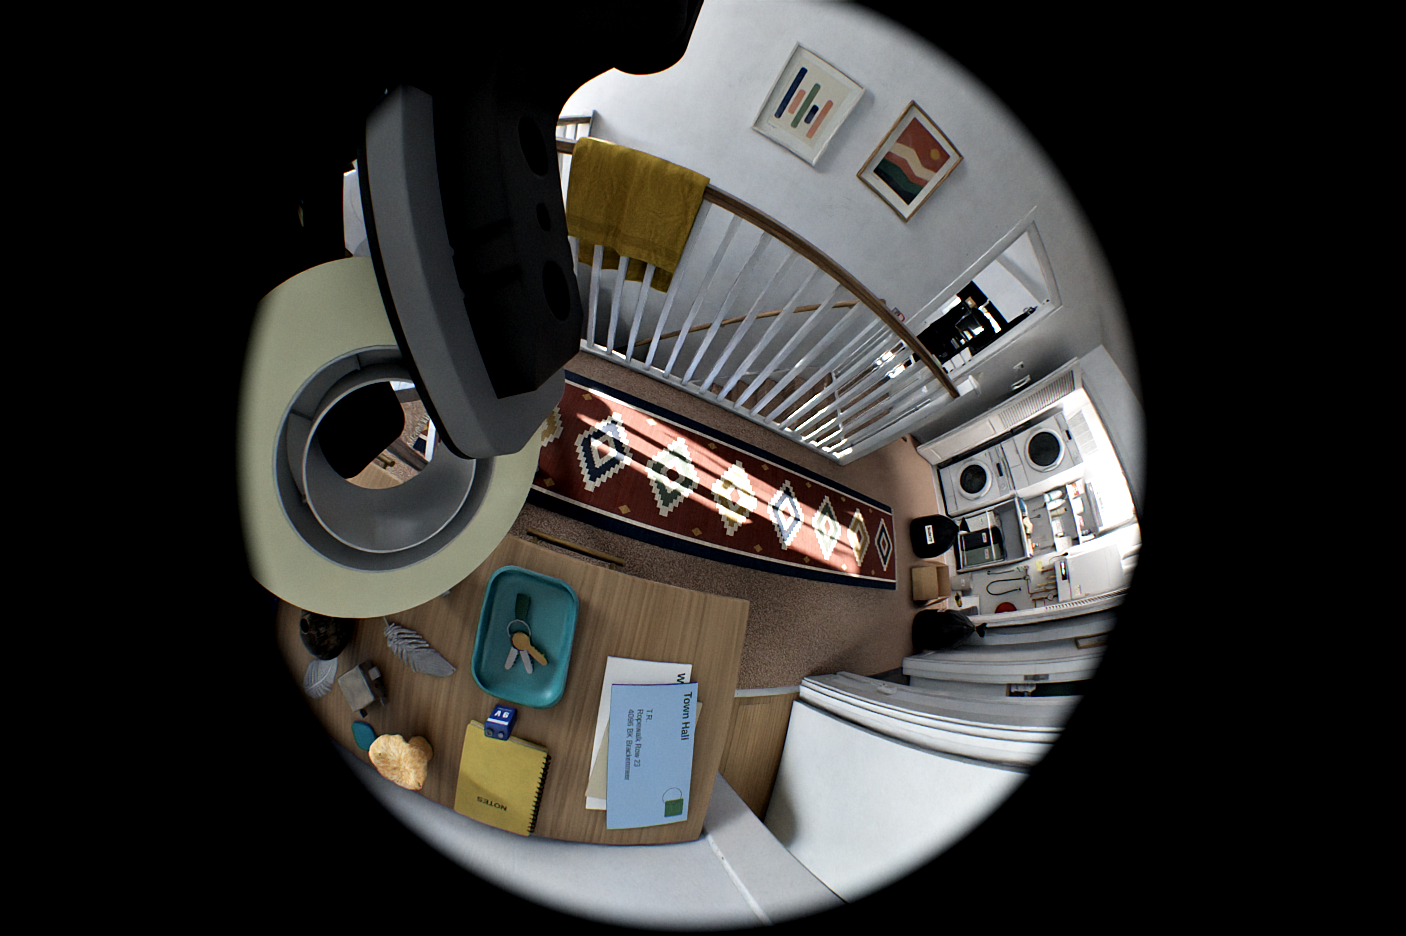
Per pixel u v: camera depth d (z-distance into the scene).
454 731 0.142
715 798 0.256
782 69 0.525
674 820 0.166
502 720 0.158
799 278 1.575
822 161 0.901
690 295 1.897
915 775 0.336
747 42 0.438
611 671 0.244
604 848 0.126
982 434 1.872
